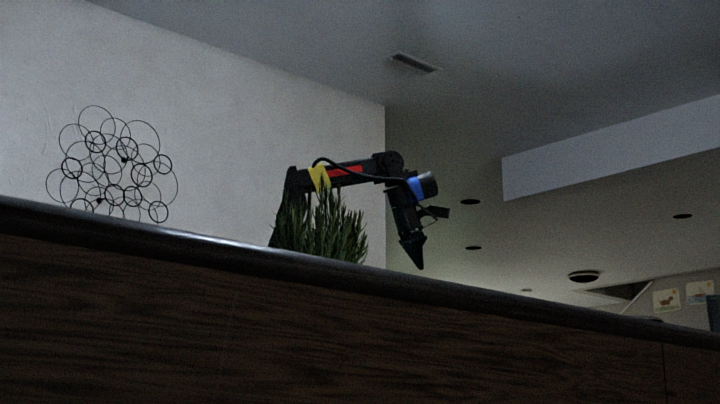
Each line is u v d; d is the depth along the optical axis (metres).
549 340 1.321
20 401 0.782
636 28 3.852
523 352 1.274
